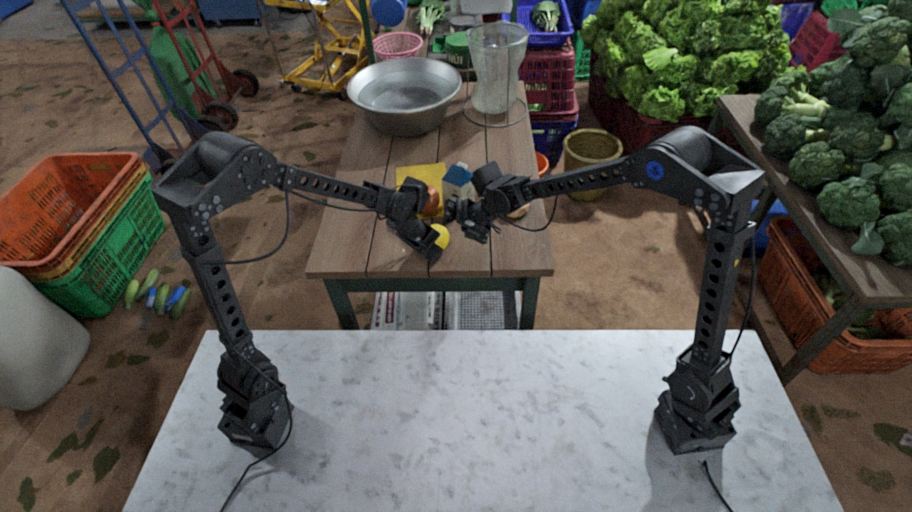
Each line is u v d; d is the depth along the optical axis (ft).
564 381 3.103
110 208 6.448
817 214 4.756
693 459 2.732
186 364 6.042
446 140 5.184
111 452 5.290
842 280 4.345
